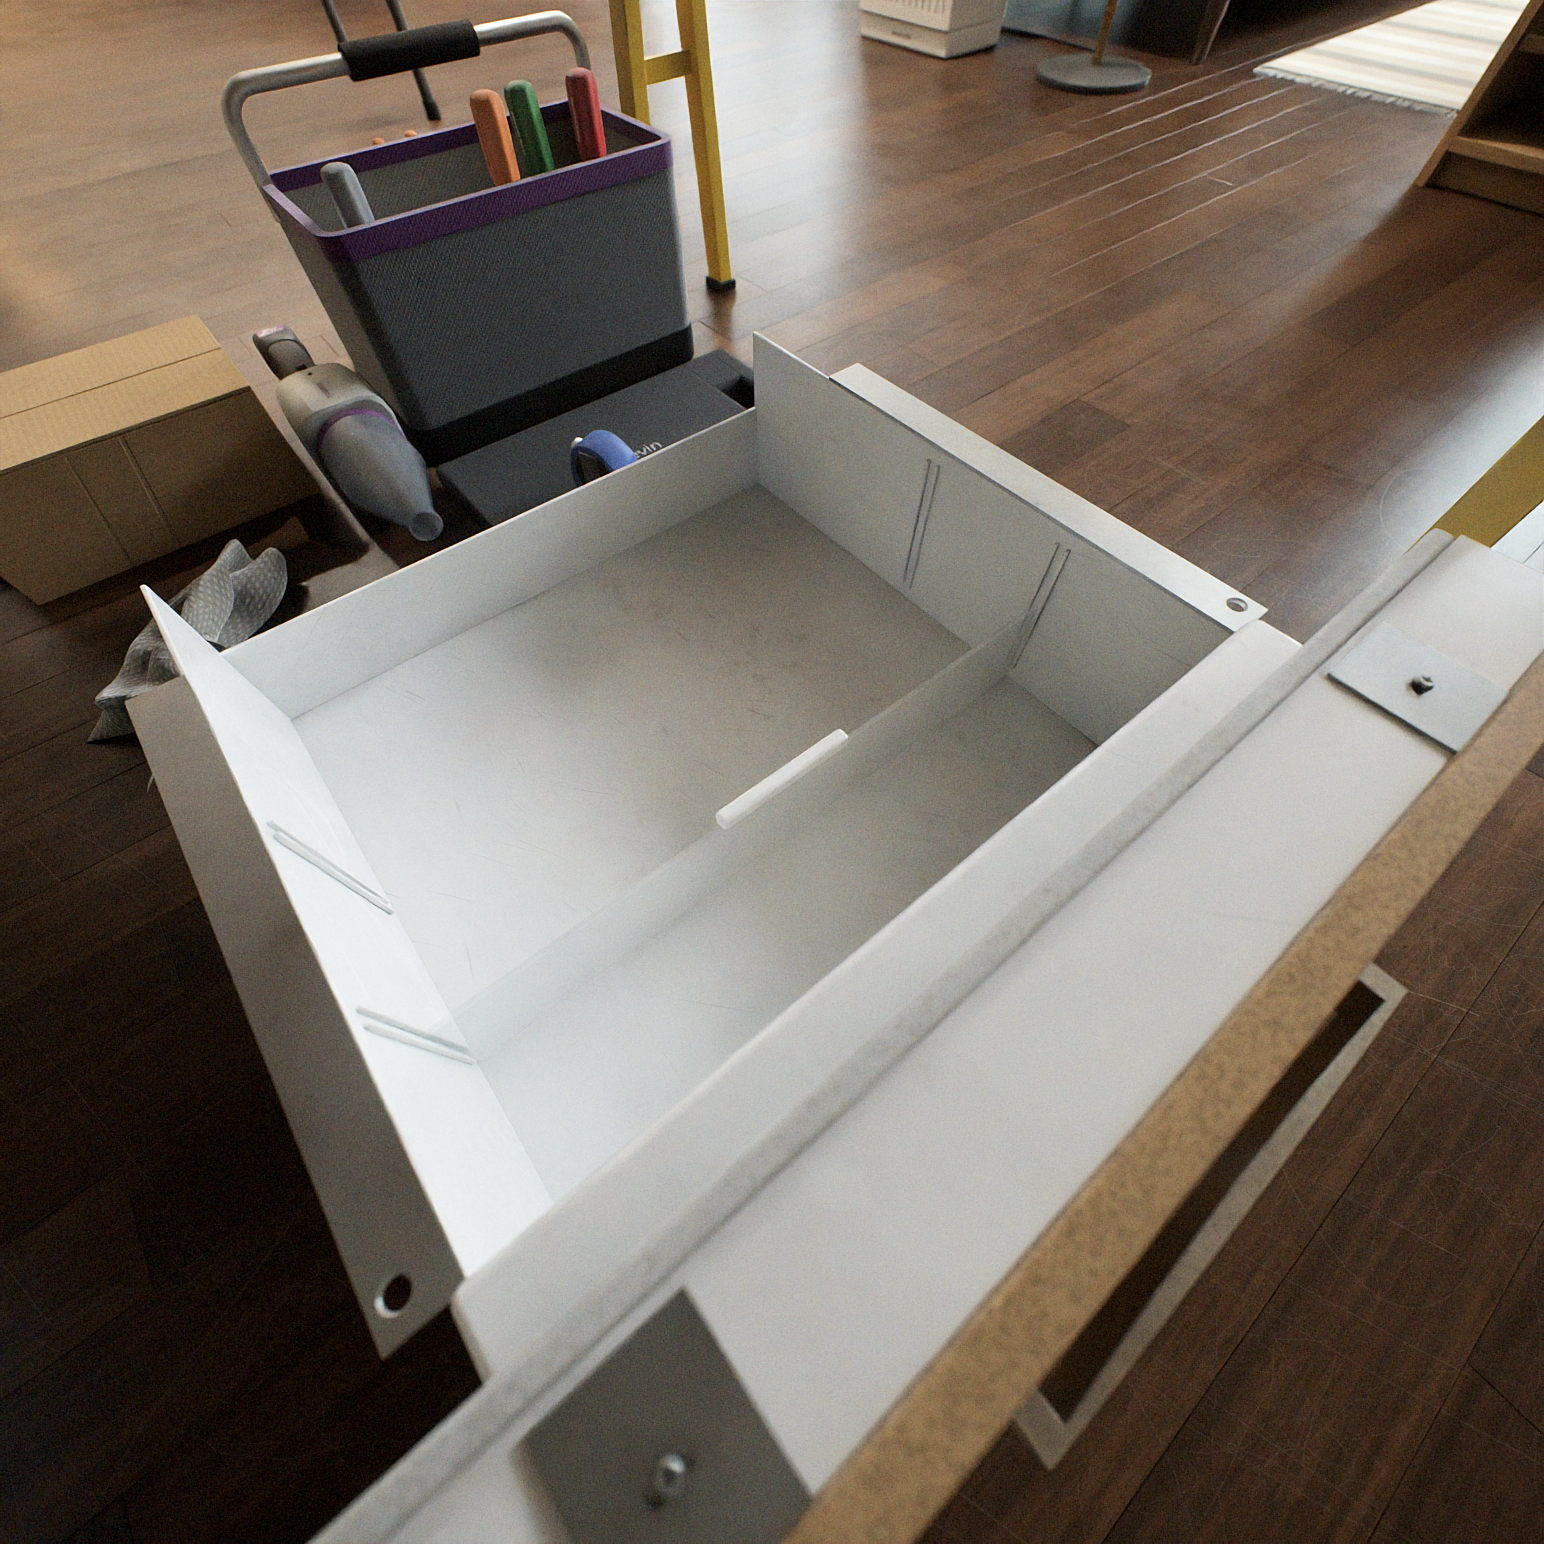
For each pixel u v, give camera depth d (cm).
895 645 57.9
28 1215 41.4
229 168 134.6
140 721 35.9
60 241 117.2
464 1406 17.2
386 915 43.2
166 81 166.5
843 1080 21.0
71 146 142.7
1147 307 99.4
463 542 53.2
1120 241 111.2
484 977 43.4
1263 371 89.8
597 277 78.1
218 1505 34.6
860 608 60.2
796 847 48.0
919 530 54.6
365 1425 36.1
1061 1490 34.5
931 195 122.4
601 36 182.7
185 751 34.9
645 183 74.7
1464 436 81.5
